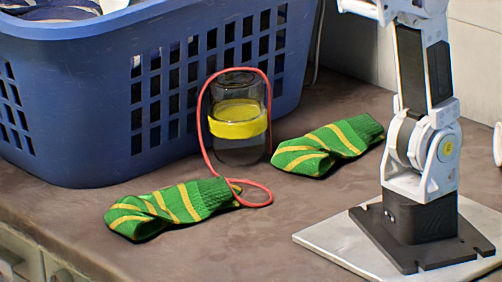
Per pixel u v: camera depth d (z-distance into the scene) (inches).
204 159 85.17
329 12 95.01
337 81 94.69
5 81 81.54
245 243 75.69
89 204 80.77
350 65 95.05
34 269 87.21
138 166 83.16
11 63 79.92
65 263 78.06
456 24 86.51
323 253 73.71
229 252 74.92
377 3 65.97
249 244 75.57
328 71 96.19
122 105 80.31
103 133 80.49
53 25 75.73
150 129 89.10
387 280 70.64
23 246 87.39
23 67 79.03
